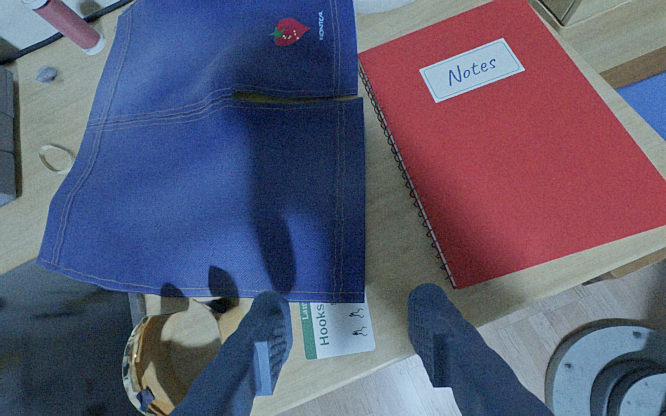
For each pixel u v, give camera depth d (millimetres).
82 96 288
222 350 104
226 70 233
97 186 237
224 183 222
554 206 165
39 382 196
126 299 202
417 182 184
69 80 299
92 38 294
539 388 870
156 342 180
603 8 243
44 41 320
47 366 198
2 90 291
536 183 171
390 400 931
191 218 214
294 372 176
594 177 166
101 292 208
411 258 184
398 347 170
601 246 166
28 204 258
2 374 203
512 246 163
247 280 195
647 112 337
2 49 338
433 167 185
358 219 192
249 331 116
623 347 825
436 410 901
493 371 83
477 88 196
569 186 167
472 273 163
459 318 117
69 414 186
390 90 208
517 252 161
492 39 205
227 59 246
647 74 351
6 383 200
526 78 192
